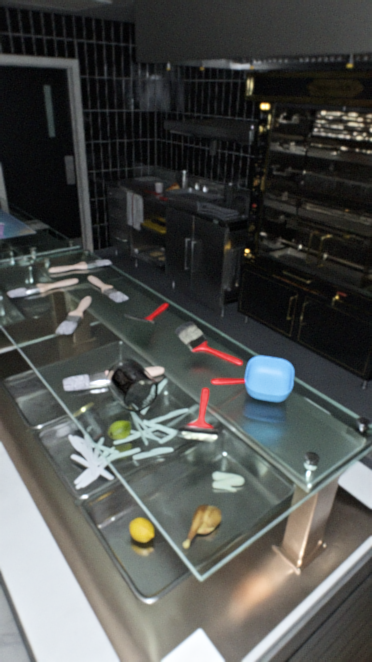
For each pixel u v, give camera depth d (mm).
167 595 913
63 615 876
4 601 1751
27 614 876
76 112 4415
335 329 3063
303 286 3212
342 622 883
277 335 3726
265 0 2109
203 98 4281
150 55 2908
